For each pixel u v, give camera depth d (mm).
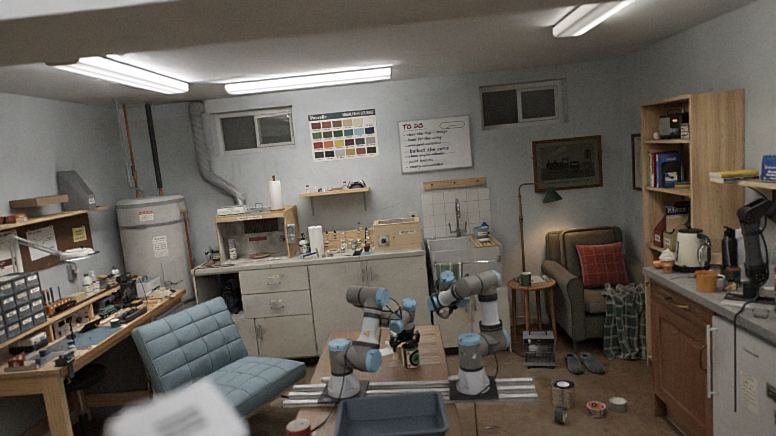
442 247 4557
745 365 2109
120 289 4057
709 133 2886
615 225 4596
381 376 2243
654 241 3497
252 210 4298
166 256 4241
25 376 2592
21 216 3084
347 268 4108
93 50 1510
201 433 427
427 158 4568
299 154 4616
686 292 2499
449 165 4569
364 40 2754
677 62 3502
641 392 3350
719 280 2469
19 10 1149
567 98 4466
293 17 1360
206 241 4757
